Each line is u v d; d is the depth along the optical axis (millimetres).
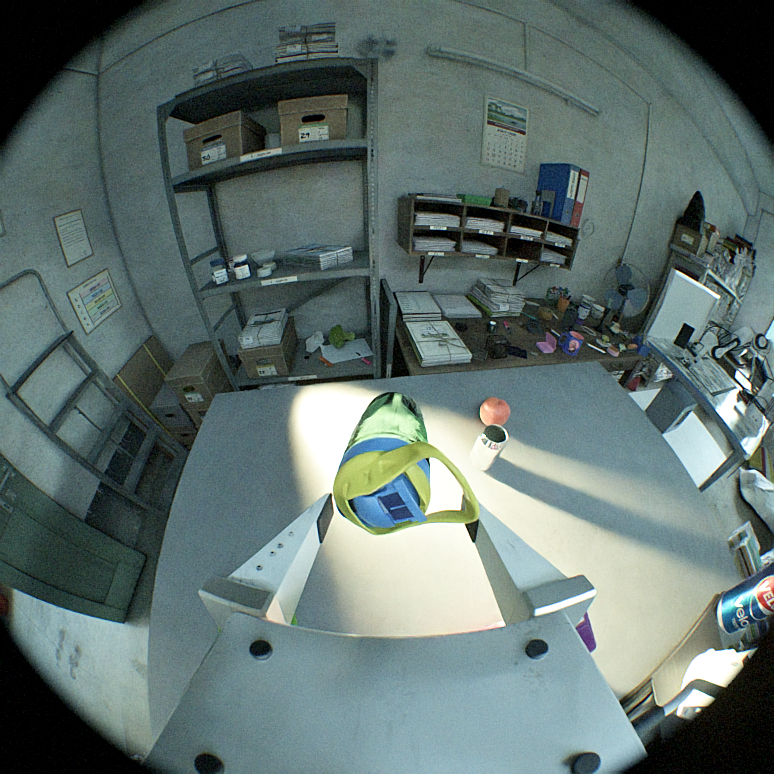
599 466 542
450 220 1027
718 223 1009
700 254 1068
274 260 1258
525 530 445
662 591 240
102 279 844
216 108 567
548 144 936
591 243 1404
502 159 1029
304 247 1168
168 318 1368
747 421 553
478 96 766
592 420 671
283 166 943
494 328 1198
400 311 1312
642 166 892
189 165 586
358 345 1594
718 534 258
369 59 430
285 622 66
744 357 1436
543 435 639
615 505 448
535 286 1640
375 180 783
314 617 326
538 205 998
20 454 304
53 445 513
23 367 361
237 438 630
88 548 507
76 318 690
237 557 395
